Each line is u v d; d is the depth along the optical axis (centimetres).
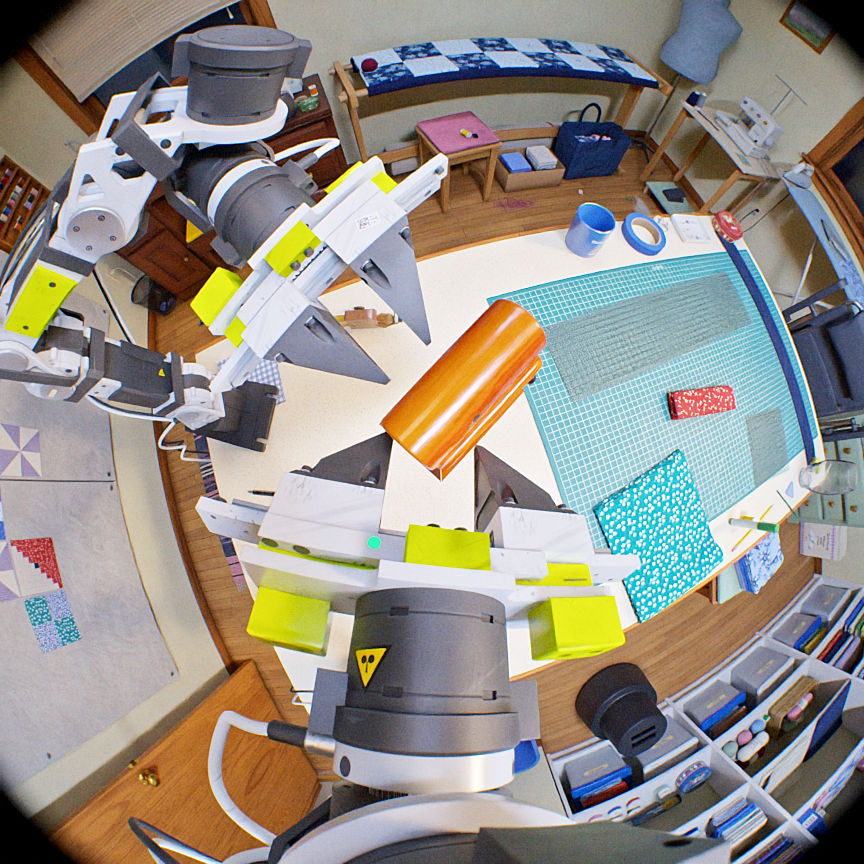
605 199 161.7
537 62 85.7
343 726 6.8
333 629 53.2
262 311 16.4
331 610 11.7
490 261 60.7
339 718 7.1
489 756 6.1
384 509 55.7
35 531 57.5
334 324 18.6
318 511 11.6
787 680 76.6
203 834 40.4
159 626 102.3
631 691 109.7
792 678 75.5
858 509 75.3
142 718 65.7
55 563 61.8
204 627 129.9
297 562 10.0
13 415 56.9
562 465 55.3
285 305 16.4
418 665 7.7
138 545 111.0
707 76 75.8
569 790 110.5
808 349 79.2
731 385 56.0
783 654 97.3
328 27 71.6
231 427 54.1
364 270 16.9
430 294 60.1
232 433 56.6
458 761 5.7
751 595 129.5
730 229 57.3
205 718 84.6
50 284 11.7
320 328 17.6
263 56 8.0
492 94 131.8
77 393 24.1
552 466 55.4
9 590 38.3
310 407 58.2
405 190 15.9
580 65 85.9
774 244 116.3
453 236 159.5
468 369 15.6
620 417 56.0
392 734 6.1
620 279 59.4
